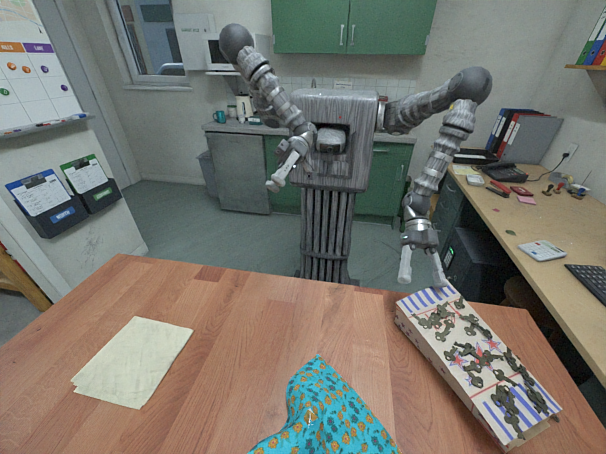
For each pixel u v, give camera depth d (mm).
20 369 584
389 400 540
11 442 475
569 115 1752
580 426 506
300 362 605
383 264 2075
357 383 568
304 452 409
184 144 3022
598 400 700
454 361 521
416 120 818
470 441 484
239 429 495
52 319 695
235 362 603
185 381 567
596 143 1531
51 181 1414
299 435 414
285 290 790
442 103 671
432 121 2394
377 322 699
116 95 2841
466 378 495
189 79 2597
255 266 2037
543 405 458
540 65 2029
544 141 1860
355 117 858
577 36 1762
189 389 553
